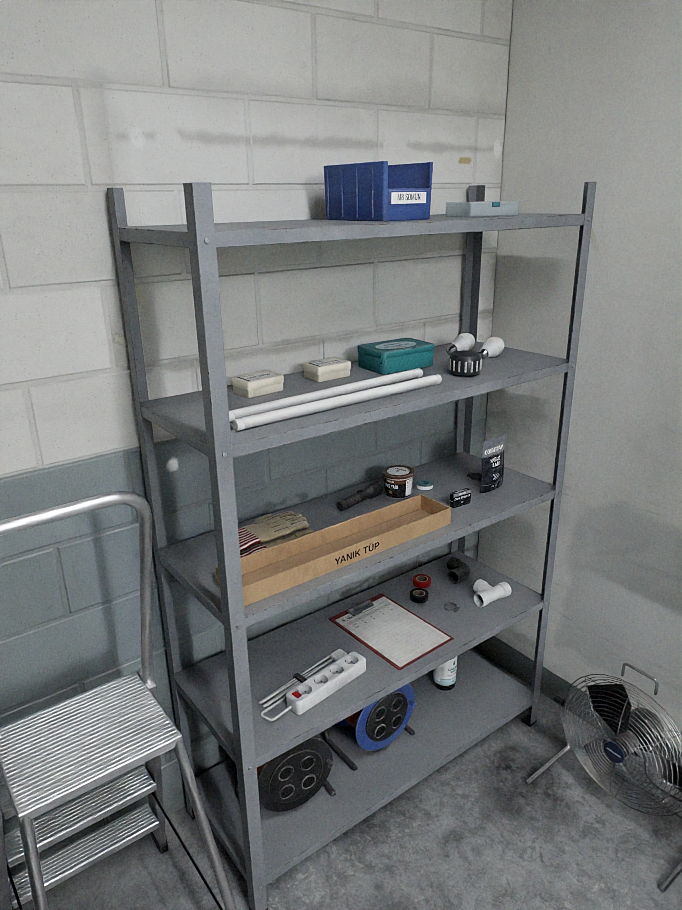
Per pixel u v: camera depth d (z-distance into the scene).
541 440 2.291
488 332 2.347
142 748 1.307
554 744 2.322
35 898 1.187
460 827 2.024
